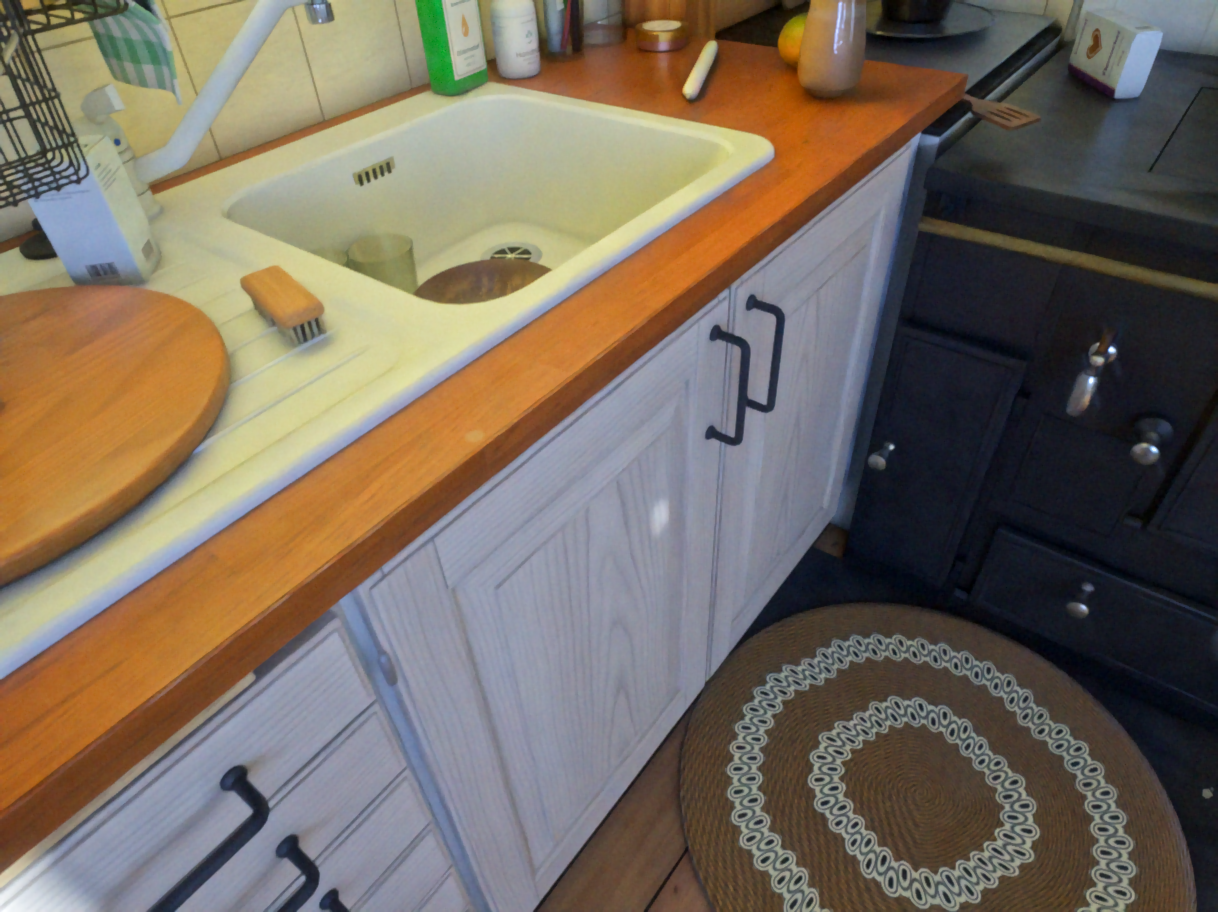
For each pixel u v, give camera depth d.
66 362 0.567
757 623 1.480
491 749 0.737
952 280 1.120
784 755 1.276
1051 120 1.135
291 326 0.586
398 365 0.570
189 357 0.563
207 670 0.398
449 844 0.789
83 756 0.360
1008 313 1.097
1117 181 0.970
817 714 1.325
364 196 0.950
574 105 0.984
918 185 1.154
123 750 0.376
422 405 0.546
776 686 1.369
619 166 0.980
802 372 1.034
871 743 1.282
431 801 0.726
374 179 0.953
